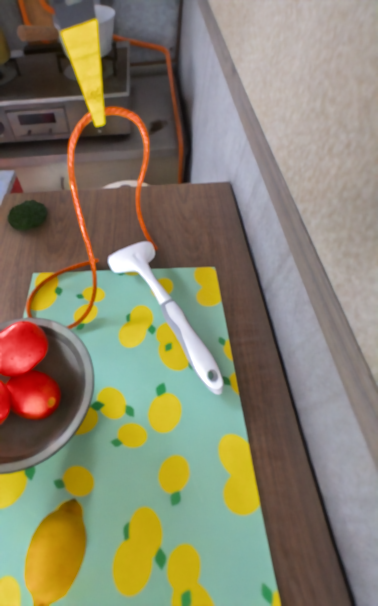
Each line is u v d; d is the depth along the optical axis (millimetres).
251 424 308
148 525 268
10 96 875
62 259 452
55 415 305
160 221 480
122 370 348
